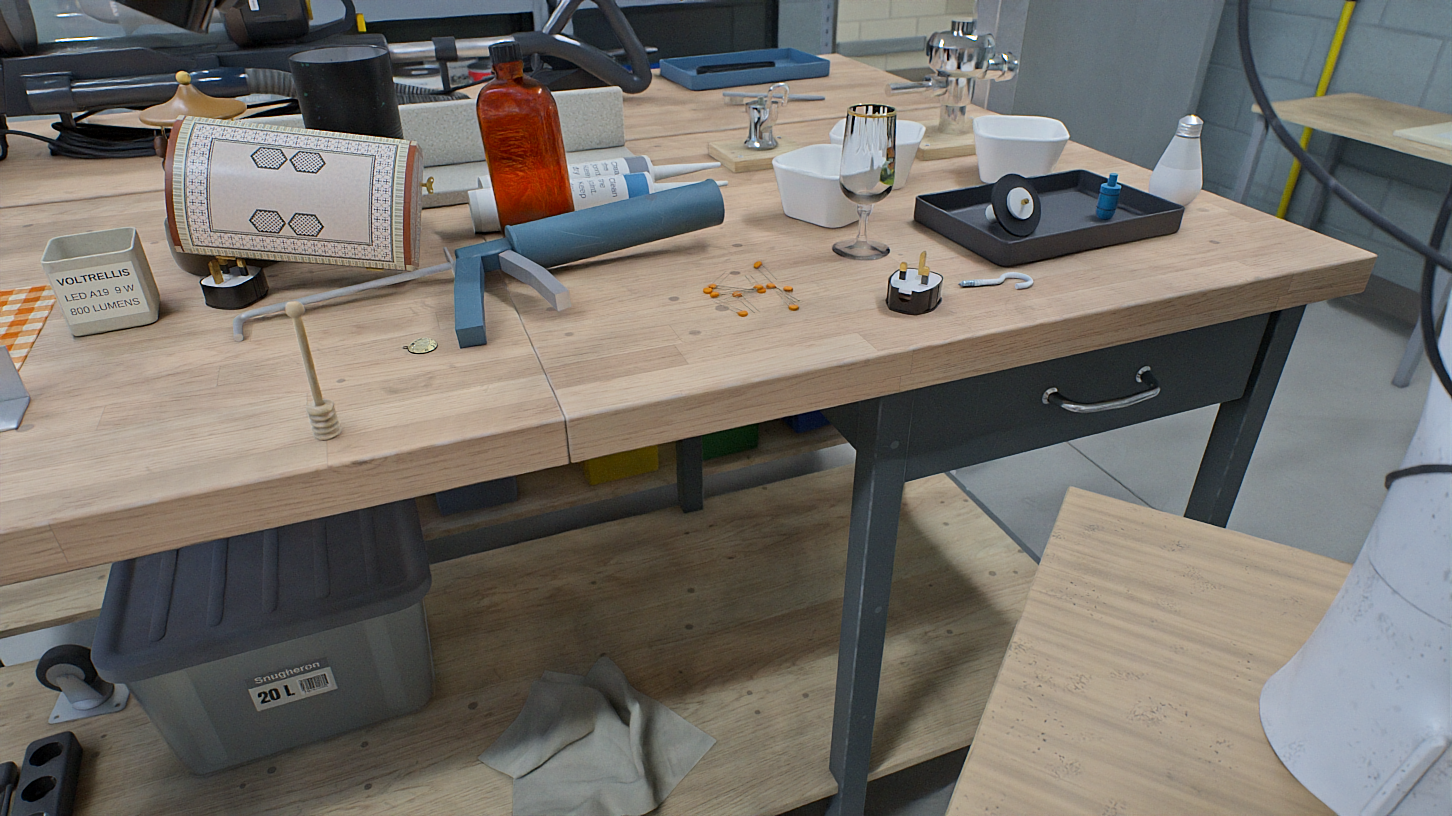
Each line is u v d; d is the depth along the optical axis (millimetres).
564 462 729
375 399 735
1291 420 2370
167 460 662
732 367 777
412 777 1228
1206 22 2932
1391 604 487
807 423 1945
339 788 1214
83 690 1317
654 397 735
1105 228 989
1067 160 1293
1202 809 530
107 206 1148
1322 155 3013
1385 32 2754
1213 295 917
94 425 704
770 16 3325
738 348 807
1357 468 2184
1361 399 2459
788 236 1043
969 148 1310
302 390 748
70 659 1292
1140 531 747
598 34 3143
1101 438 2303
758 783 1217
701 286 923
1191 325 927
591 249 946
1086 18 3404
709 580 1558
